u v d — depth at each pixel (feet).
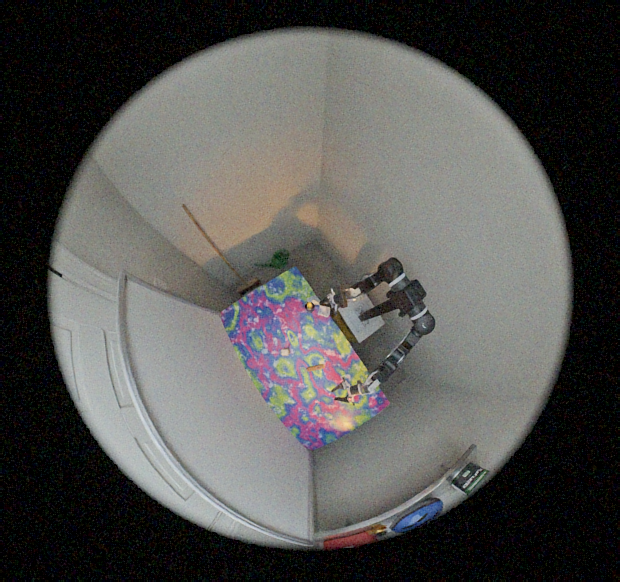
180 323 1.632
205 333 2.173
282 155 2.549
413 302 1.689
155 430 0.312
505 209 0.467
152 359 0.824
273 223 4.548
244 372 2.627
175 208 2.093
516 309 0.629
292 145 2.391
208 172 1.972
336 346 2.950
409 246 2.479
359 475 1.411
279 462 1.187
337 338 3.006
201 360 1.654
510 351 0.685
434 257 2.026
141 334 0.824
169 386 0.840
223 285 5.607
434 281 2.246
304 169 3.215
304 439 2.176
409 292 1.734
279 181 3.229
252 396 2.239
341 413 2.425
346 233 4.369
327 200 4.196
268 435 1.642
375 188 2.392
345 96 1.069
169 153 1.034
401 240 2.598
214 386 1.544
